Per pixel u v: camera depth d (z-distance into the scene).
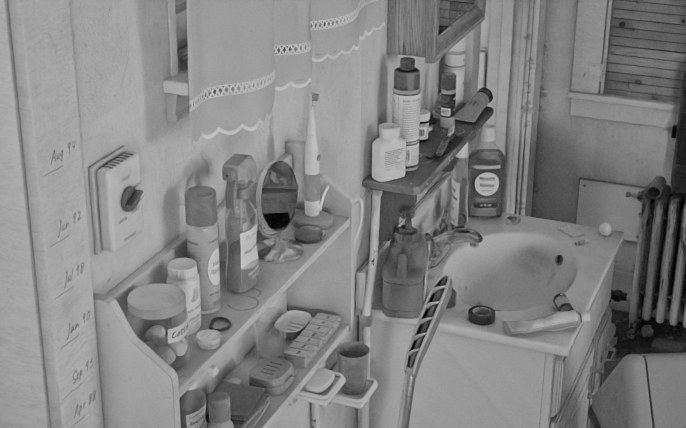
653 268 4.180
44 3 1.514
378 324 2.848
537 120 4.259
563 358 2.740
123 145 1.777
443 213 3.149
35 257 1.609
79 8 1.621
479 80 4.269
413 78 2.713
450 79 3.010
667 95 4.149
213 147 2.044
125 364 1.759
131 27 1.748
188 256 1.944
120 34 1.724
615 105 4.211
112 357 1.763
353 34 2.284
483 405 2.820
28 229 1.591
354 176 2.697
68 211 1.634
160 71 1.843
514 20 4.066
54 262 1.622
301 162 2.317
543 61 4.270
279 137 2.288
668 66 4.112
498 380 2.780
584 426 3.177
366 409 2.904
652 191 4.134
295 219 2.275
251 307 1.991
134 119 1.794
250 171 1.992
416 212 3.112
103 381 1.787
